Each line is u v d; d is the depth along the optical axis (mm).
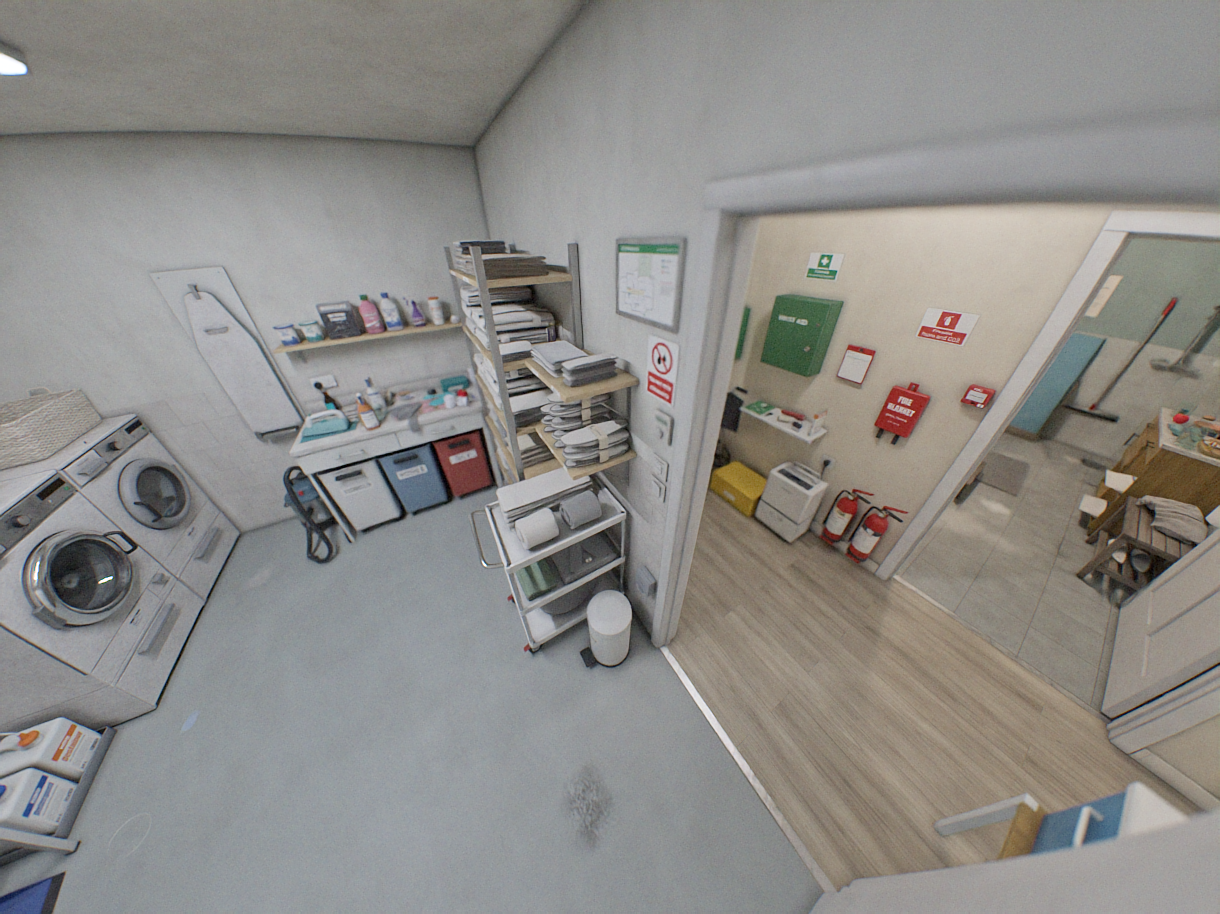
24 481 1251
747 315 2365
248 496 2362
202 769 1270
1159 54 231
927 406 1605
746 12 515
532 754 1356
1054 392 3165
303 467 1964
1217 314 2233
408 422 2180
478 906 1000
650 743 1383
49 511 1265
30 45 727
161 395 1877
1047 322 1176
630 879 1052
